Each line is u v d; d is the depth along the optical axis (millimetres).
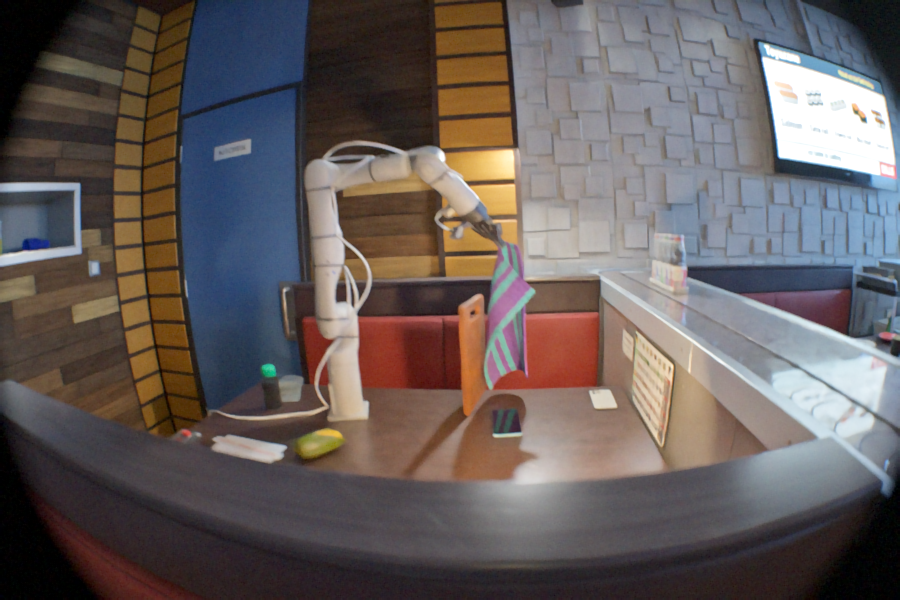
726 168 2031
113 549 337
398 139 1922
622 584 239
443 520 301
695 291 1367
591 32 2018
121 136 1866
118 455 341
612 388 1370
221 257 2118
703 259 2134
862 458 262
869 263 1936
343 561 260
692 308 1085
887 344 1256
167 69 1991
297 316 1956
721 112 1982
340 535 278
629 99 2043
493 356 1392
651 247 2157
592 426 1112
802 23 1733
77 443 340
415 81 1867
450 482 357
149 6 1777
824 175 1826
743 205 2034
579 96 2078
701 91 1989
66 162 1470
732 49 1897
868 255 1930
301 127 1962
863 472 225
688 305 1124
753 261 2089
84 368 1636
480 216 1203
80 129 1529
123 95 1806
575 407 1251
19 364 1159
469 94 1829
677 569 234
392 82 1880
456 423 1198
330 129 1952
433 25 1803
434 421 1217
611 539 257
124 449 357
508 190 1872
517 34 2074
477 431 1141
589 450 983
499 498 328
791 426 401
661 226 2126
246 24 1912
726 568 227
